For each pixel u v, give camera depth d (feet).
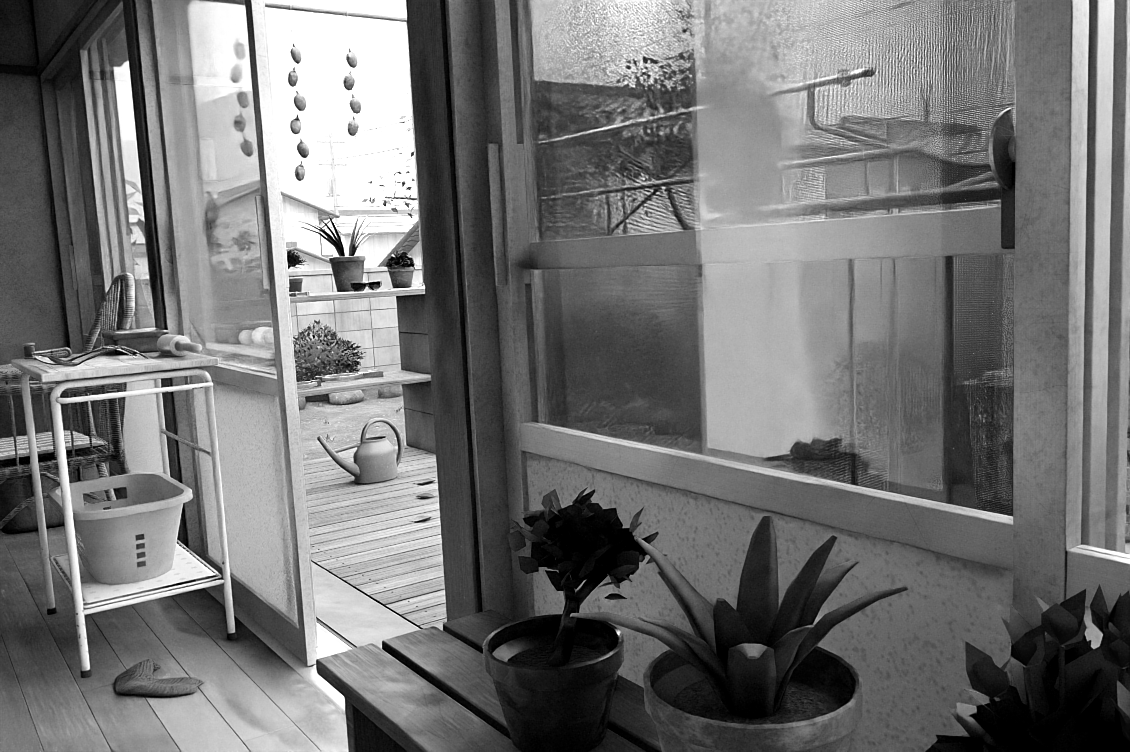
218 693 6.923
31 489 11.603
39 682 7.269
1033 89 2.337
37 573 10.012
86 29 11.270
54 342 14.451
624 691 3.521
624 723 3.280
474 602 4.813
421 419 15.488
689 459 3.684
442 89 4.513
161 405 9.163
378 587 9.002
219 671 7.306
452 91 4.509
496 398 4.744
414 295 15.210
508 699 3.058
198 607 8.741
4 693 7.105
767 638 2.583
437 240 4.714
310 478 13.900
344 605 8.566
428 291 4.849
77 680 7.272
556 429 4.444
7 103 13.892
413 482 13.288
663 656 2.685
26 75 13.995
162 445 9.196
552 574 3.182
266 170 6.823
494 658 3.046
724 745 2.282
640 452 3.923
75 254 14.331
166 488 8.539
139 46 9.172
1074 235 2.319
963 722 1.838
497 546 4.807
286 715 6.536
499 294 4.670
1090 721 1.692
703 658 2.450
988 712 1.809
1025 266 2.402
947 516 2.799
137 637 8.084
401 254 15.381
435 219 4.707
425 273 4.854
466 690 3.594
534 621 3.377
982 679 1.775
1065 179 2.299
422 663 3.857
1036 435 2.426
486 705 3.464
